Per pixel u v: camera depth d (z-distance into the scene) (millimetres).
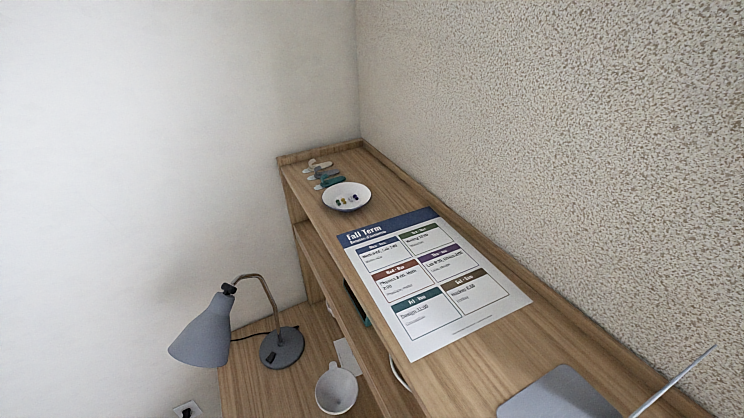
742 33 250
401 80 680
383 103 779
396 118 745
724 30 257
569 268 445
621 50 320
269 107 797
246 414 910
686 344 346
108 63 619
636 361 387
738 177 274
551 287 483
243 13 674
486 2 441
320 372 1000
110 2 578
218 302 742
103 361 961
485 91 486
